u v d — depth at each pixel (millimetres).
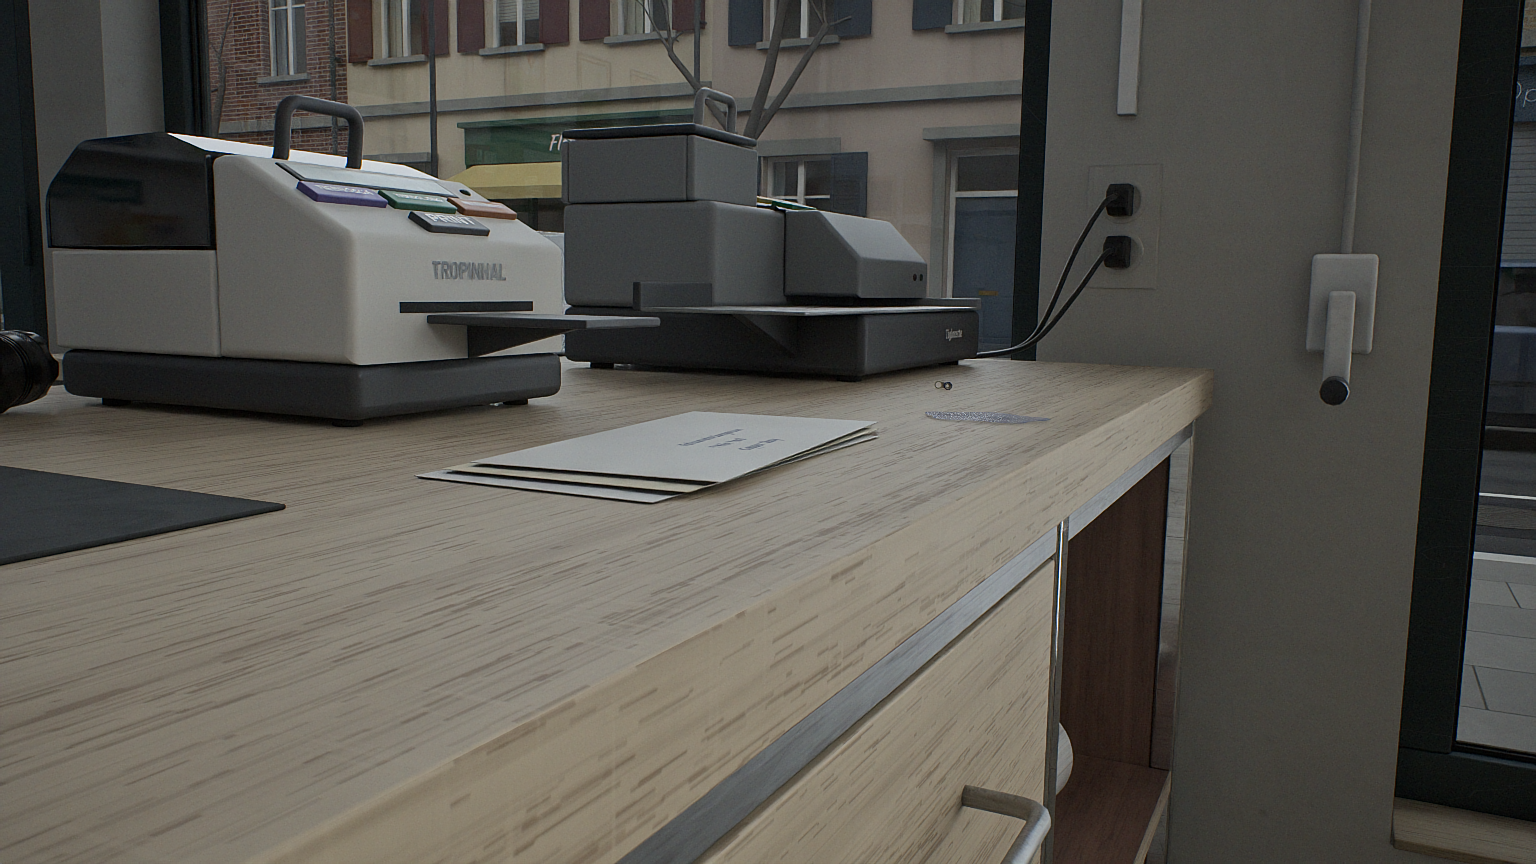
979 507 455
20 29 2122
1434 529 1287
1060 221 1326
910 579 387
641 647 248
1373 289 1158
